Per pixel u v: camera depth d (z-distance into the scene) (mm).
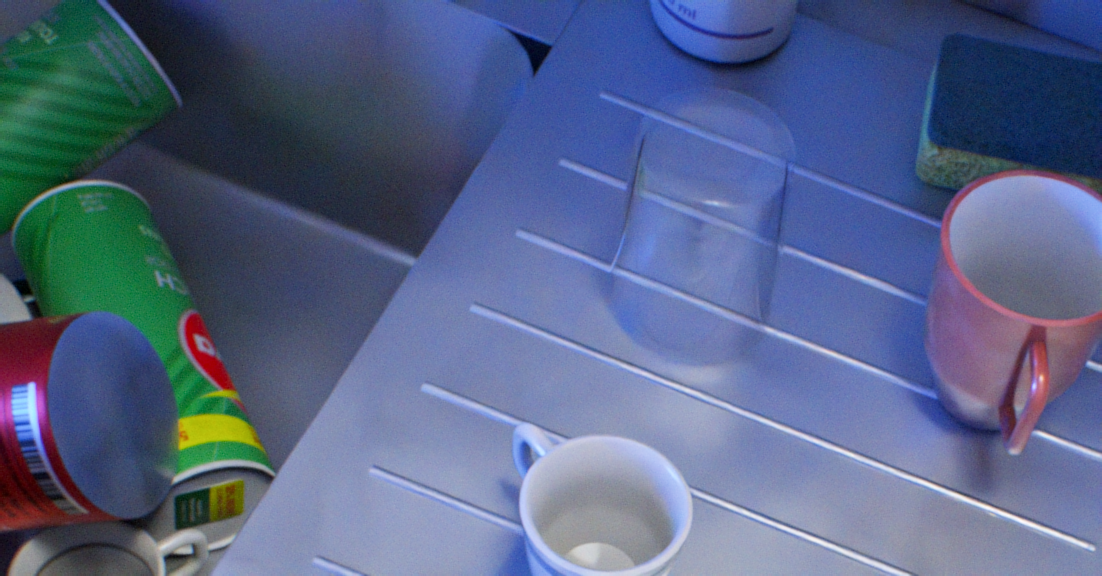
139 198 956
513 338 790
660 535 717
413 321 788
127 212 937
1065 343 724
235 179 1028
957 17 931
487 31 889
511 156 842
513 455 722
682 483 692
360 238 1025
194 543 866
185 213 1019
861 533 763
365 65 934
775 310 818
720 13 861
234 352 977
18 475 793
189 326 911
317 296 1003
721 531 754
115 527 853
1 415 786
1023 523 775
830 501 769
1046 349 721
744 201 848
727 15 862
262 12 933
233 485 883
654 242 828
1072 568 768
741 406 787
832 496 771
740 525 757
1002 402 760
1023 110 855
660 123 865
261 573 716
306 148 992
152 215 962
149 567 859
